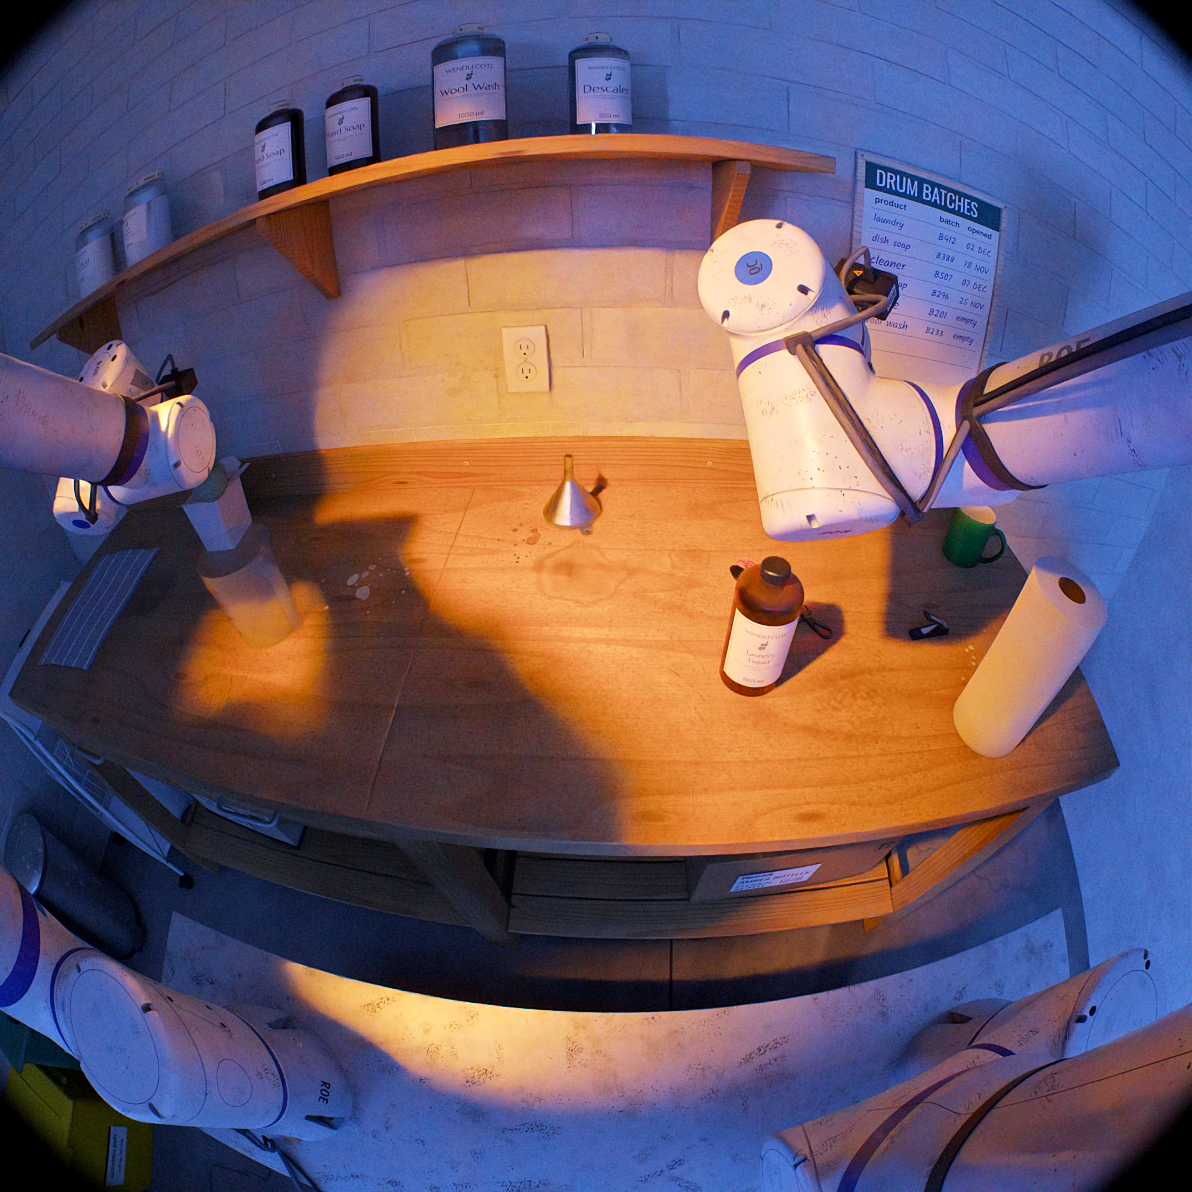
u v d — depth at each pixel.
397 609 0.753
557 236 0.703
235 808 1.011
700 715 0.616
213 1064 0.186
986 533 0.738
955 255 0.632
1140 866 0.717
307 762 0.564
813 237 0.671
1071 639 0.395
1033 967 0.370
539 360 0.832
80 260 0.460
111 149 0.402
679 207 0.663
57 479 0.970
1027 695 0.459
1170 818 0.654
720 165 0.551
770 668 0.595
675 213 0.670
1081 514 0.938
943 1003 0.381
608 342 0.817
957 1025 0.316
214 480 0.746
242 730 0.590
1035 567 0.444
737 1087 0.357
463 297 0.769
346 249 0.701
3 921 0.119
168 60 0.299
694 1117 0.332
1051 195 0.490
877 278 0.439
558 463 0.946
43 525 0.990
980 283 0.653
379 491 0.990
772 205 0.646
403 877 1.092
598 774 0.564
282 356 0.822
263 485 0.985
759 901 1.041
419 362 0.843
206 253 0.660
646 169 0.626
